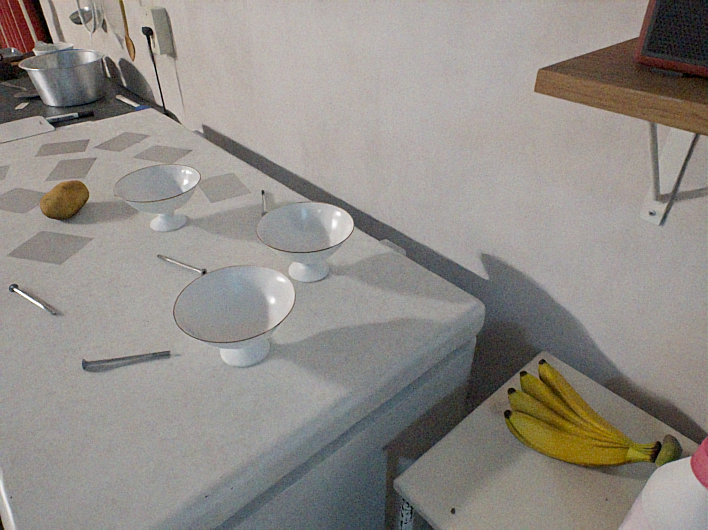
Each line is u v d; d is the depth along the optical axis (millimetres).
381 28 791
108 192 980
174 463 497
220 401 560
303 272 741
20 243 833
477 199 779
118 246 821
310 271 741
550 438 562
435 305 689
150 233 853
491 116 700
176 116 1594
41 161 1108
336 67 910
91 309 692
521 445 599
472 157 754
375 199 976
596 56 443
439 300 698
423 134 812
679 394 646
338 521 675
